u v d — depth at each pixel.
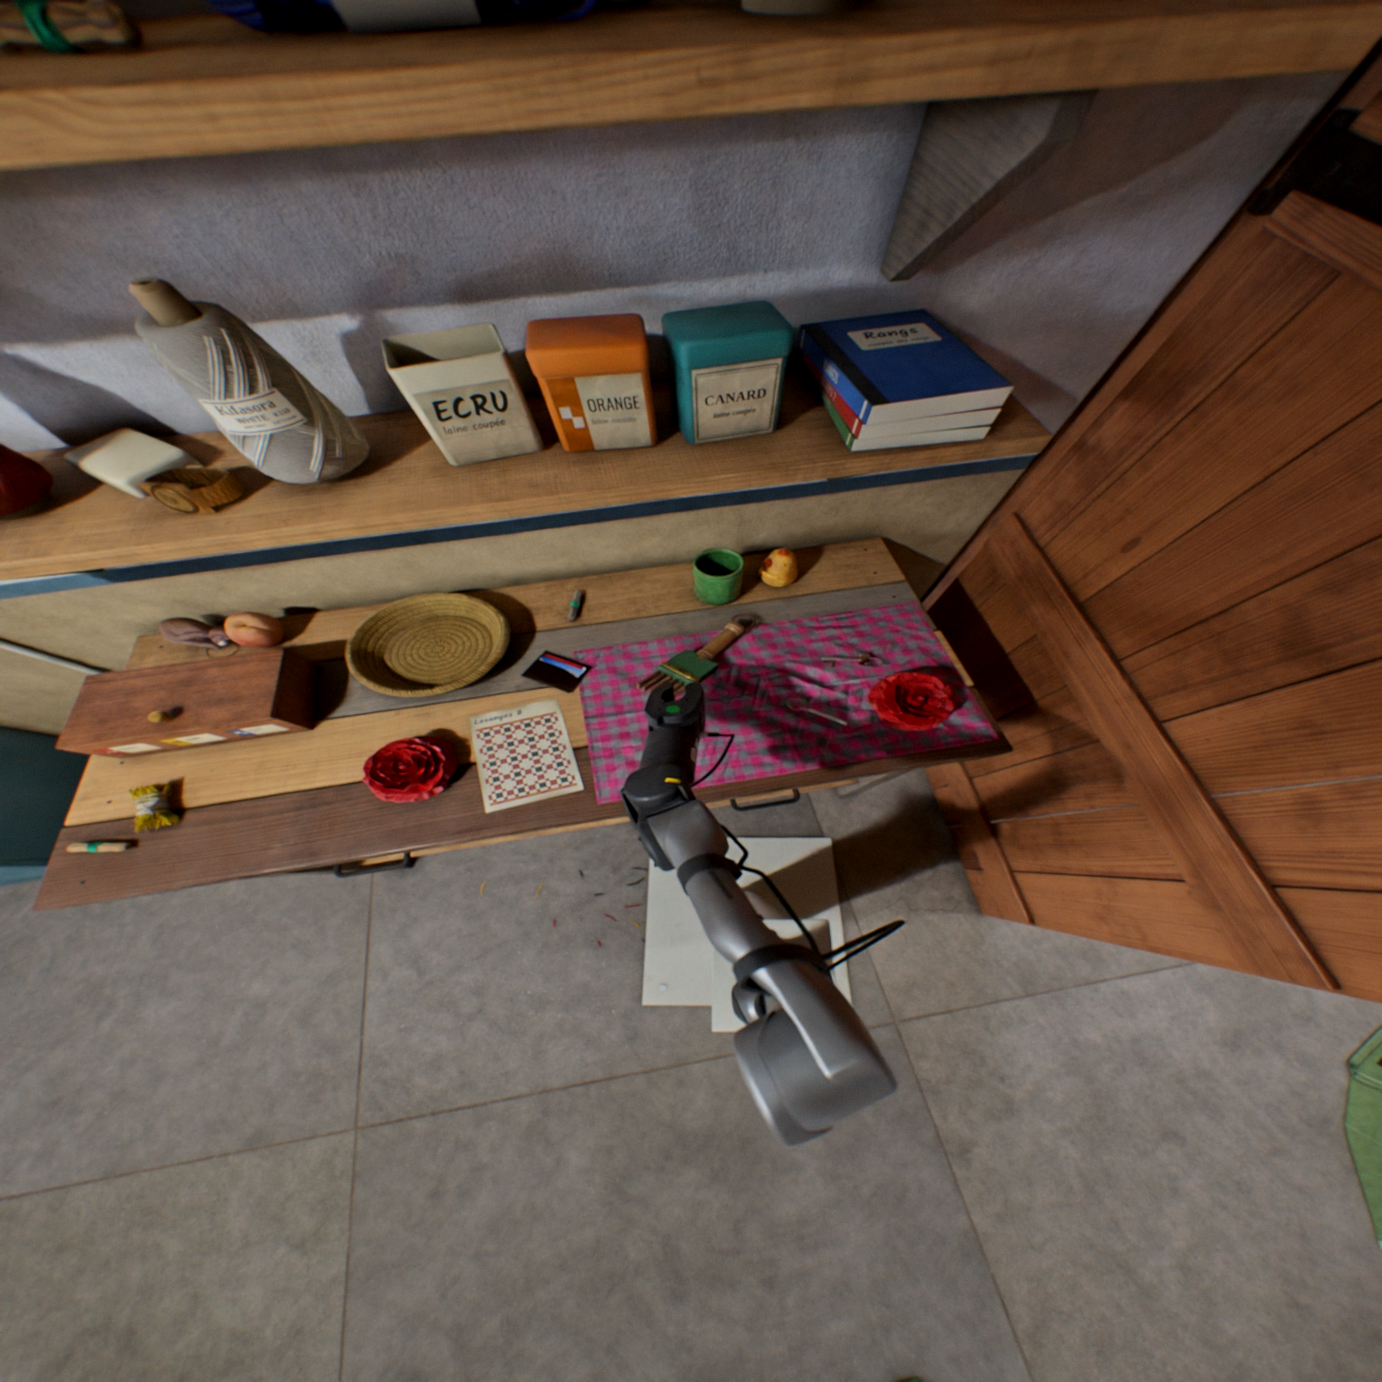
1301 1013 1.203
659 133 0.404
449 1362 0.952
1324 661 0.531
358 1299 0.995
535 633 0.894
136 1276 1.017
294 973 1.284
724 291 0.526
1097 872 0.893
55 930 1.345
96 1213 1.065
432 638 0.883
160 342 0.379
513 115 0.253
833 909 1.326
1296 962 0.589
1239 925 0.648
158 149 0.244
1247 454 0.572
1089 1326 0.960
